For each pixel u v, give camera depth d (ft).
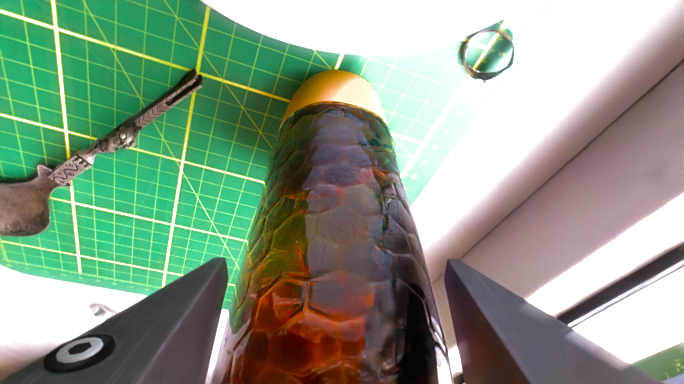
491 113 0.600
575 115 0.604
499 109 0.595
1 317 1.009
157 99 0.541
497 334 0.208
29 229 0.728
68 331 1.067
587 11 0.495
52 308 0.982
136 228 0.759
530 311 0.230
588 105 0.592
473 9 0.433
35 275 0.864
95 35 0.498
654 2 0.489
